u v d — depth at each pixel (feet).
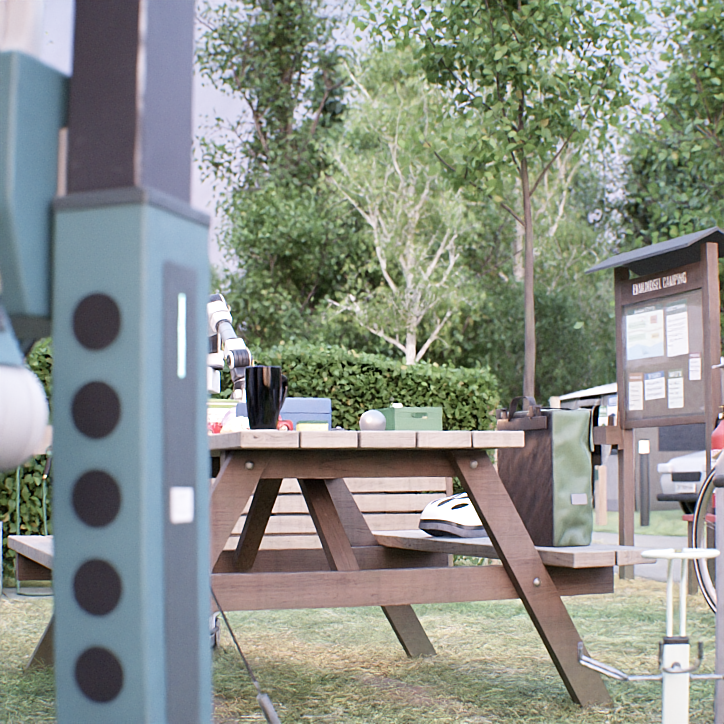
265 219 117.310
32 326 4.858
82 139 4.668
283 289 117.954
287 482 25.612
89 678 4.471
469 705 12.398
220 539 10.872
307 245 115.757
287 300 115.920
